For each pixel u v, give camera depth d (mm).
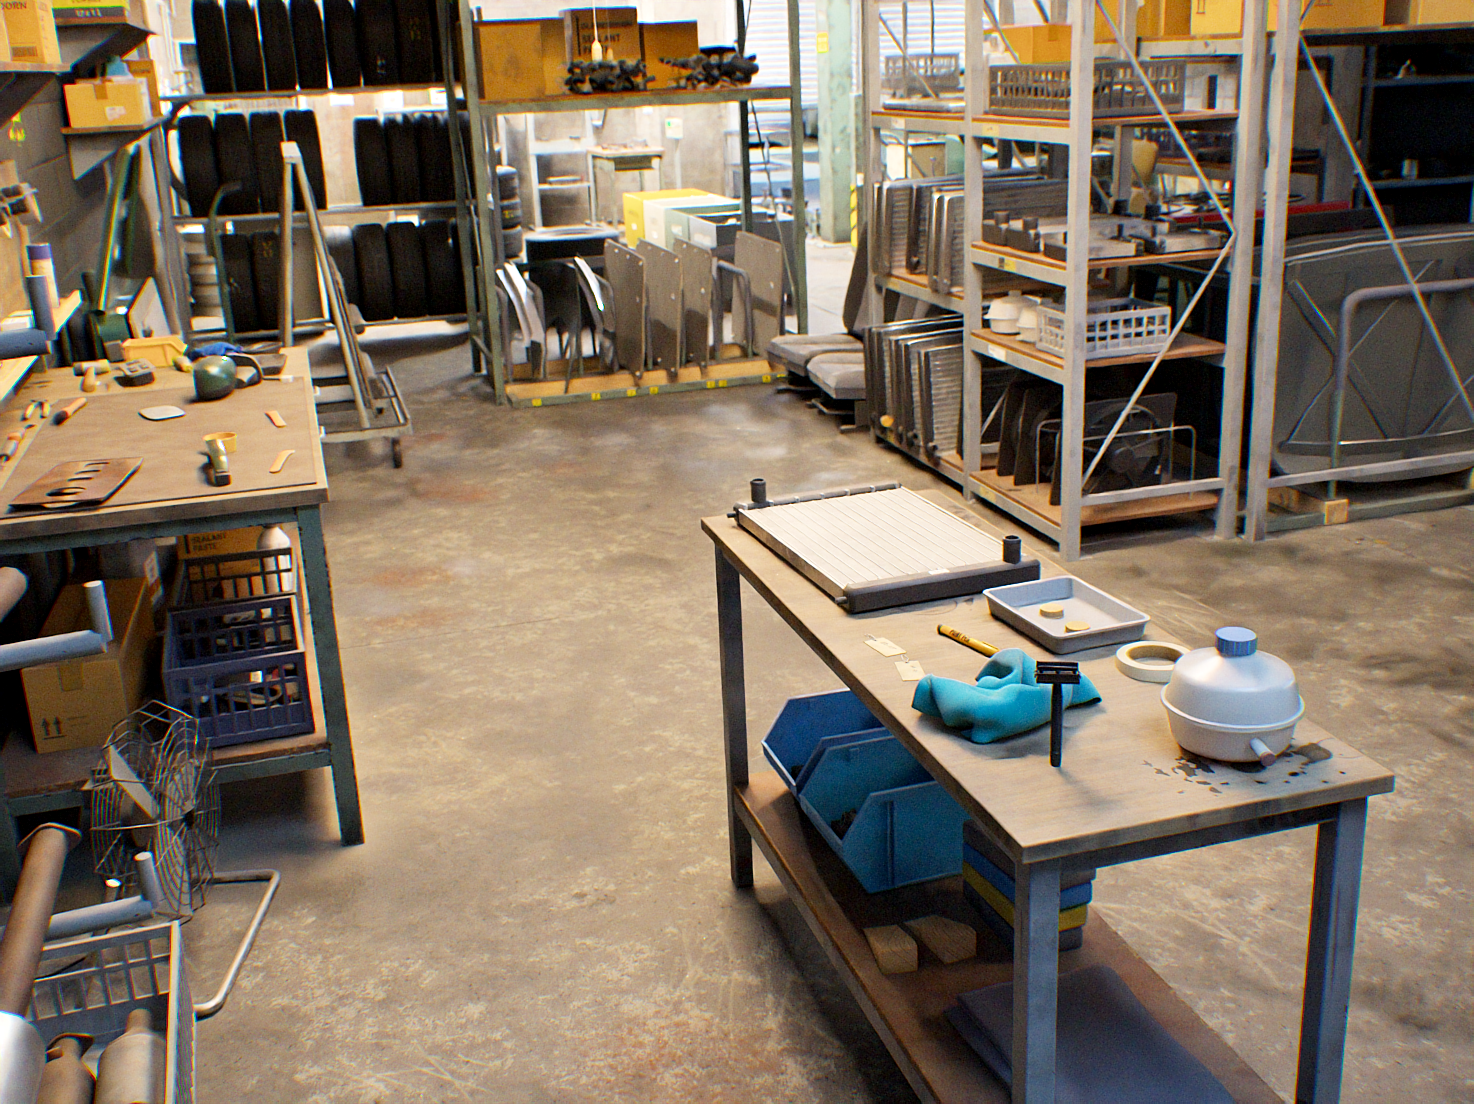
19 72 3706
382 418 7649
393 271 9467
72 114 5969
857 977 2477
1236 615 4570
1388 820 3356
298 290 10034
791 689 4185
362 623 4831
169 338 4653
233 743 3364
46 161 5443
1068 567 5050
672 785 3666
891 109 6206
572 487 6260
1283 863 3202
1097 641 2268
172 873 2888
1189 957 2892
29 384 4411
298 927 3130
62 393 4262
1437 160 9489
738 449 6741
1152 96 4728
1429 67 9570
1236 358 5059
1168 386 6135
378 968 2974
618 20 7903
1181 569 4983
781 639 4544
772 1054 2667
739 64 7678
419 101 15387
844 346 7667
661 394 7906
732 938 3021
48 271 4306
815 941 2999
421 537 5686
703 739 3904
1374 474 5581
